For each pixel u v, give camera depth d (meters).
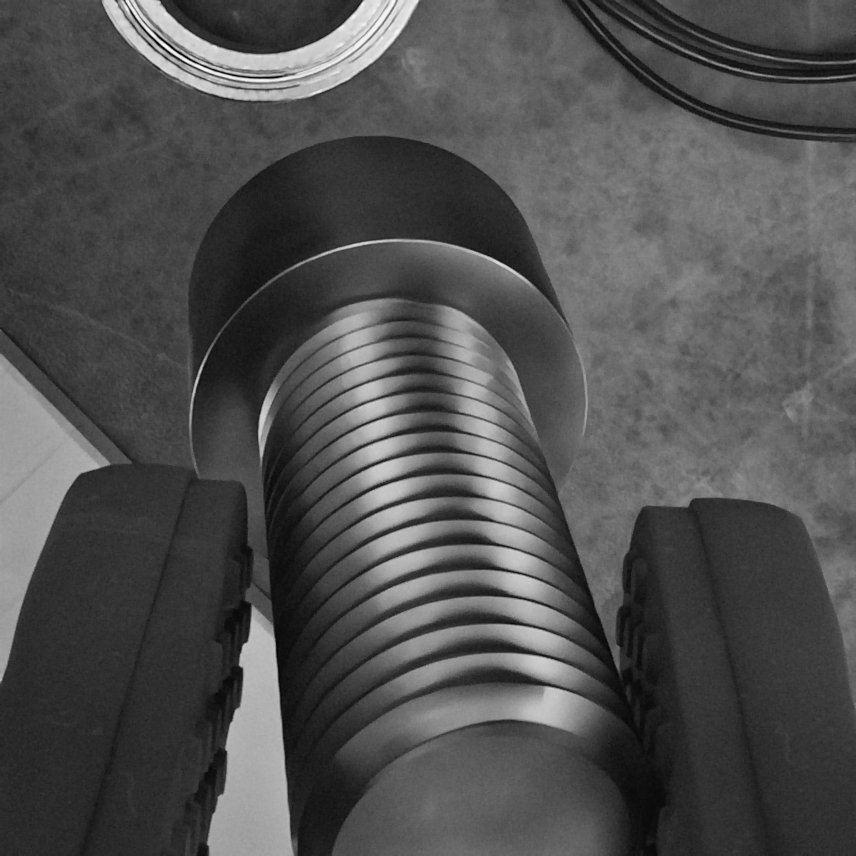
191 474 0.115
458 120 0.369
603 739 0.095
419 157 0.144
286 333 0.130
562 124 0.373
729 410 0.388
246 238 0.137
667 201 0.379
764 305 0.386
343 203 0.135
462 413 0.118
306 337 0.130
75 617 0.098
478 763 0.092
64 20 0.352
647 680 0.106
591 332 0.380
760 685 0.099
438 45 0.366
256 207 0.140
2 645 0.349
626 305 0.381
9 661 0.097
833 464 0.394
